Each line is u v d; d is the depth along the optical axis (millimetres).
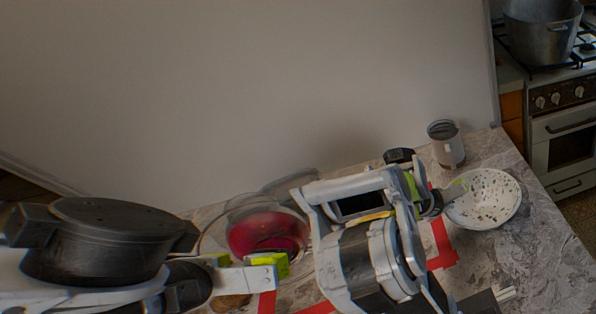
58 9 425
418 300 294
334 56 620
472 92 832
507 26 962
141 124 560
